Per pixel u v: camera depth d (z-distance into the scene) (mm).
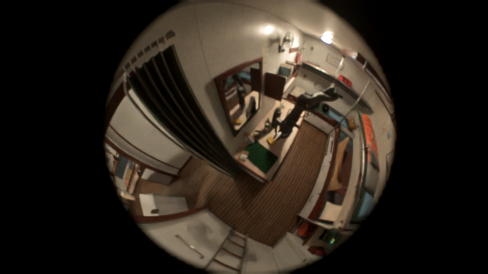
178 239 240
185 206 1189
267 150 993
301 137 2020
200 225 706
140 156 705
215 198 1410
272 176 849
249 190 1502
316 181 1393
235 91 501
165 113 155
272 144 1007
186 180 1565
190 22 105
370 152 434
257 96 760
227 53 314
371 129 567
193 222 675
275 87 736
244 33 291
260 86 693
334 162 1164
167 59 110
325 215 655
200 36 175
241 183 1577
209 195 1436
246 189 1514
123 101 291
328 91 500
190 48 183
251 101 719
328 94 512
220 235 717
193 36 157
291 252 370
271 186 1521
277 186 1511
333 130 1743
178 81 168
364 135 639
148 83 105
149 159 881
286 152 974
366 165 427
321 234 442
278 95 781
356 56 177
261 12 224
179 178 1572
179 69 130
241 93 557
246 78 514
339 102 1641
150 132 821
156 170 983
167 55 100
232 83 445
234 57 358
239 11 168
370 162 383
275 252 536
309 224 795
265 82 757
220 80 362
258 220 1170
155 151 975
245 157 959
